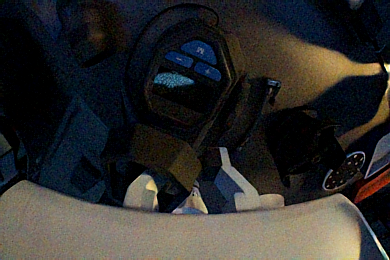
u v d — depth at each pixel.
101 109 0.233
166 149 0.063
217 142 0.237
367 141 0.218
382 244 1.284
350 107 0.184
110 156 0.058
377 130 0.193
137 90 0.210
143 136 0.062
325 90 0.179
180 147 0.066
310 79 0.174
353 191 0.324
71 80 0.203
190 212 0.268
